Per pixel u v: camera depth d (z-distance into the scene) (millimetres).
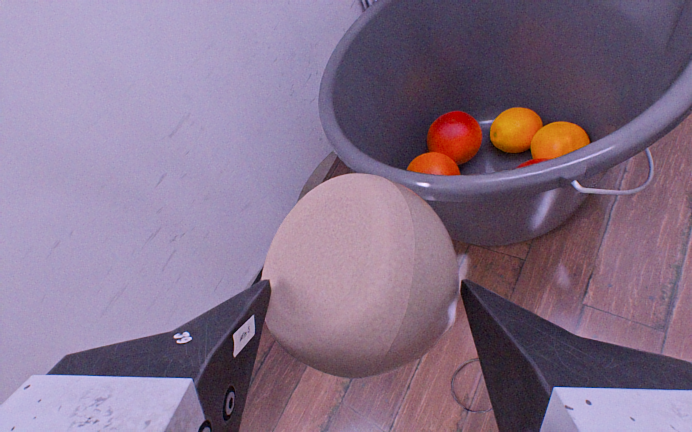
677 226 390
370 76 455
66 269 381
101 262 409
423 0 436
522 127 463
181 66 425
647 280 378
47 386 73
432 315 110
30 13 300
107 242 412
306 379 486
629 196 425
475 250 473
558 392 66
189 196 472
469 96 539
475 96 538
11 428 65
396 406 422
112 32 353
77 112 350
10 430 64
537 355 78
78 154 362
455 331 434
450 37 473
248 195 545
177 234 479
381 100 480
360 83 443
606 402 64
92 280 405
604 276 396
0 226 329
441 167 461
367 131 450
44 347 377
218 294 567
